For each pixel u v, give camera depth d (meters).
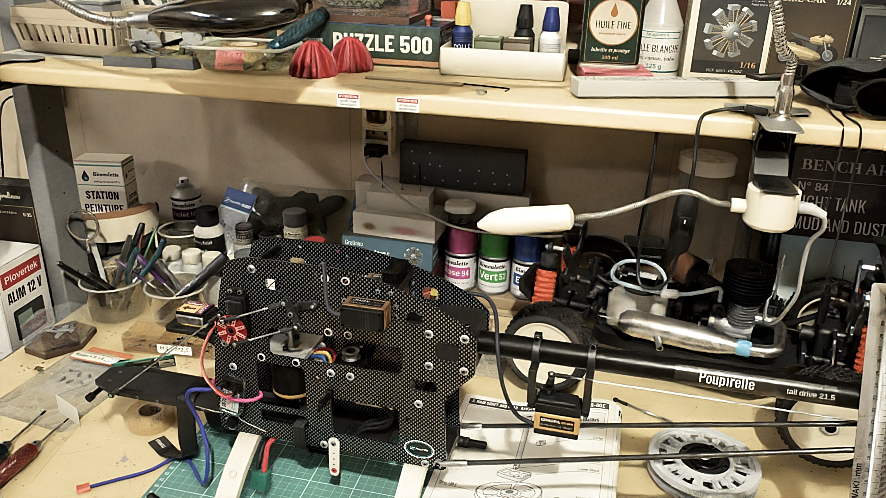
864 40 0.835
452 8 0.980
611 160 1.184
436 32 0.886
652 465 0.817
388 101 0.772
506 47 0.852
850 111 0.731
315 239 1.205
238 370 0.742
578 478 0.778
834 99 0.764
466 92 0.781
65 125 1.094
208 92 0.815
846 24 0.835
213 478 0.804
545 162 1.210
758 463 0.815
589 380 0.639
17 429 0.877
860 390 0.597
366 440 0.730
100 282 1.062
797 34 0.851
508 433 0.882
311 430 0.744
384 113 1.182
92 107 1.366
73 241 1.139
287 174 1.326
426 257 1.157
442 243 1.226
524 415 0.913
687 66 0.857
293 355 0.725
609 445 0.828
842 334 0.883
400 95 0.767
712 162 1.049
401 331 0.671
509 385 0.991
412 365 0.682
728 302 0.925
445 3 0.981
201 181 1.372
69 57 0.919
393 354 0.746
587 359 0.647
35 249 1.097
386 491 0.793
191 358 1.032
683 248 0.748
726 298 0.941
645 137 1.158
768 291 0.886
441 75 0.870
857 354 0.836
